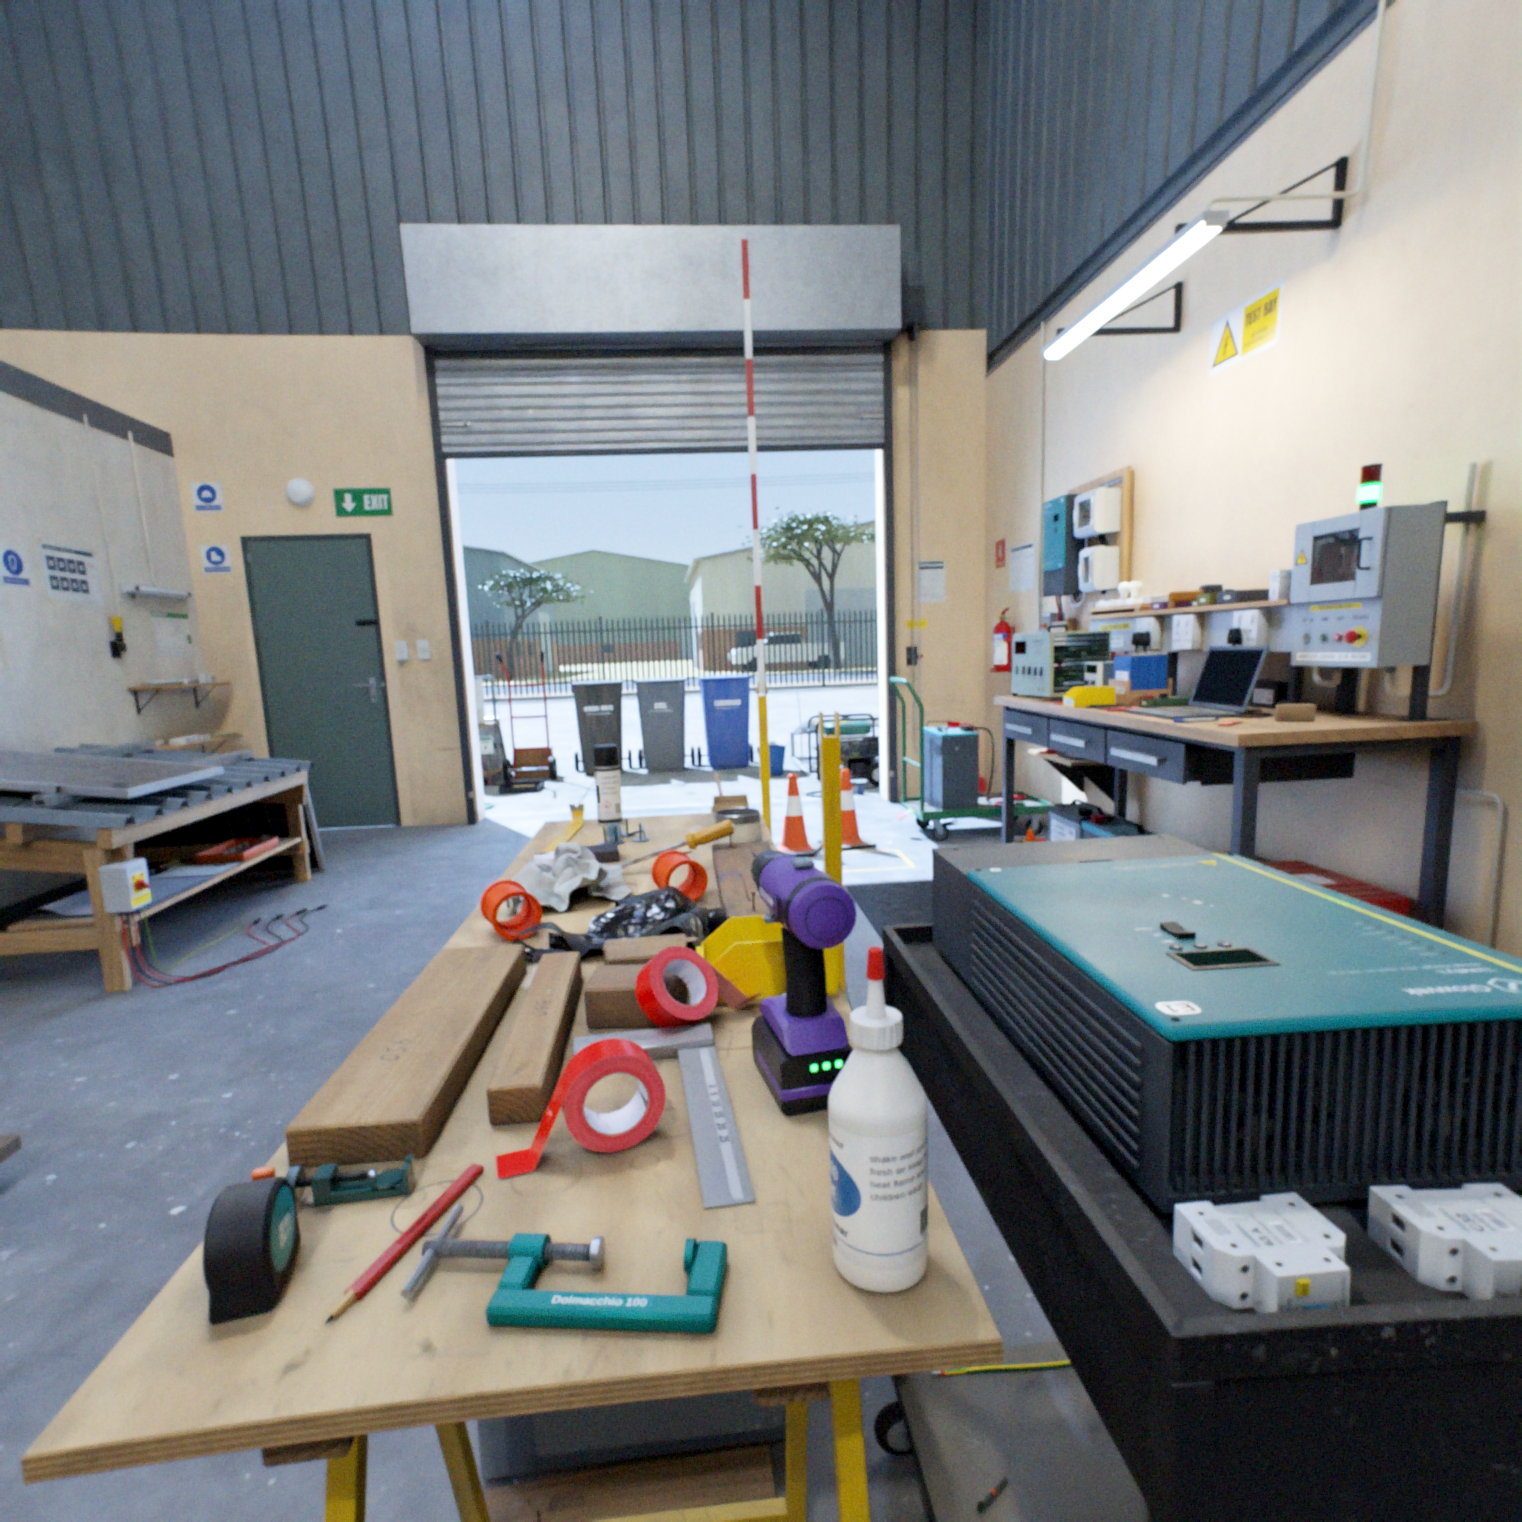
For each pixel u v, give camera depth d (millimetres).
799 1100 796
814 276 5568
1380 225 2718
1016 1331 1494
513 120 5633
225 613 5914
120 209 5511
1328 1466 511
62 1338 1583
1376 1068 631
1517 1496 523
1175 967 678
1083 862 1016
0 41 5343
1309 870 2882
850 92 5747
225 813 4791
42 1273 1752
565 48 5597
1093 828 3661
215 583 5879
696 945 1173
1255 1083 603
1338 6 2885
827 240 5542
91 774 3462
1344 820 2942
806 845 4987
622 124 5662
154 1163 2106
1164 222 3847
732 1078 870
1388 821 2760
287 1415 504
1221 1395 498
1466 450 2449
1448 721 2438
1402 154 2641
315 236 5615
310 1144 739
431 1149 763
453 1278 604
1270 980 646
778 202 5836
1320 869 2889
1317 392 2983
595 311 5492
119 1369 545
